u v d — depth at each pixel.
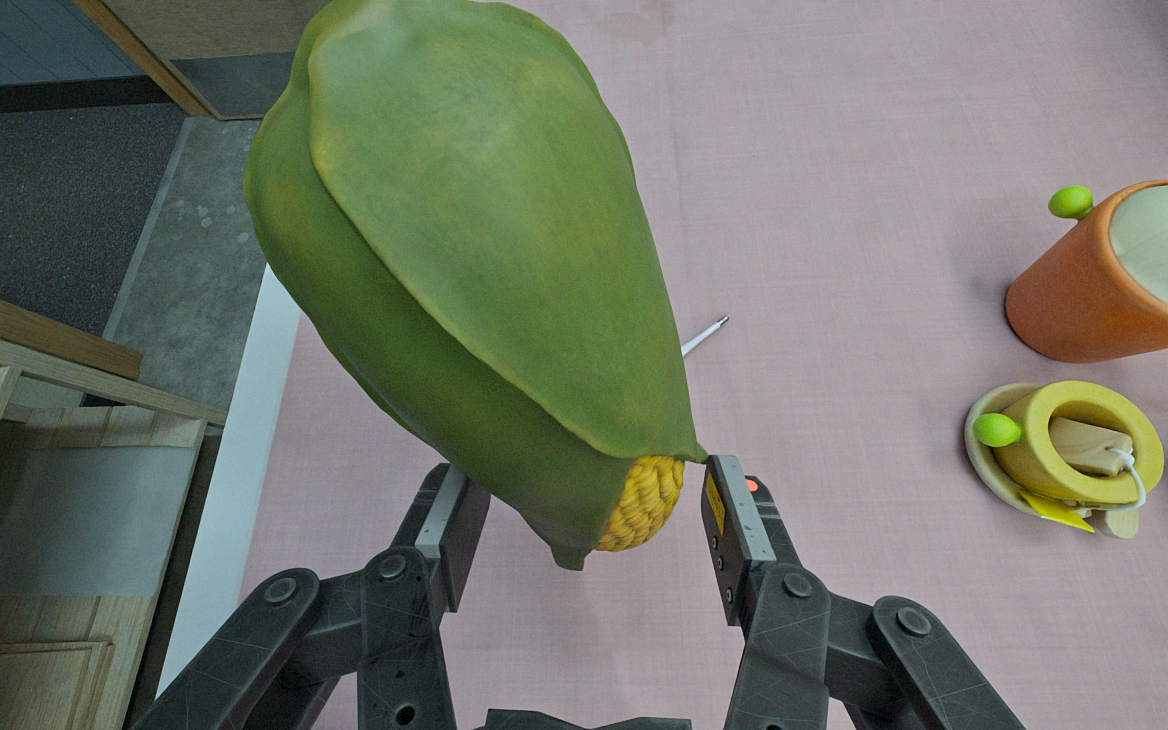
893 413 0.248
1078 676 0.204
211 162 1.569
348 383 0.274
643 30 0.359
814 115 0.319
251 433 0.271
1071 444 0.212
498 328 0.058
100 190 1.560
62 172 1.600
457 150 0.051
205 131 1.621
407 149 0.050
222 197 1.513
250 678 0.073
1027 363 0.252
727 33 0.352
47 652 0.841
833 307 0.270
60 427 1.031
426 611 0.084
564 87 0.059
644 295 0.072
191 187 1.537
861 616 0.090
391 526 0.245
